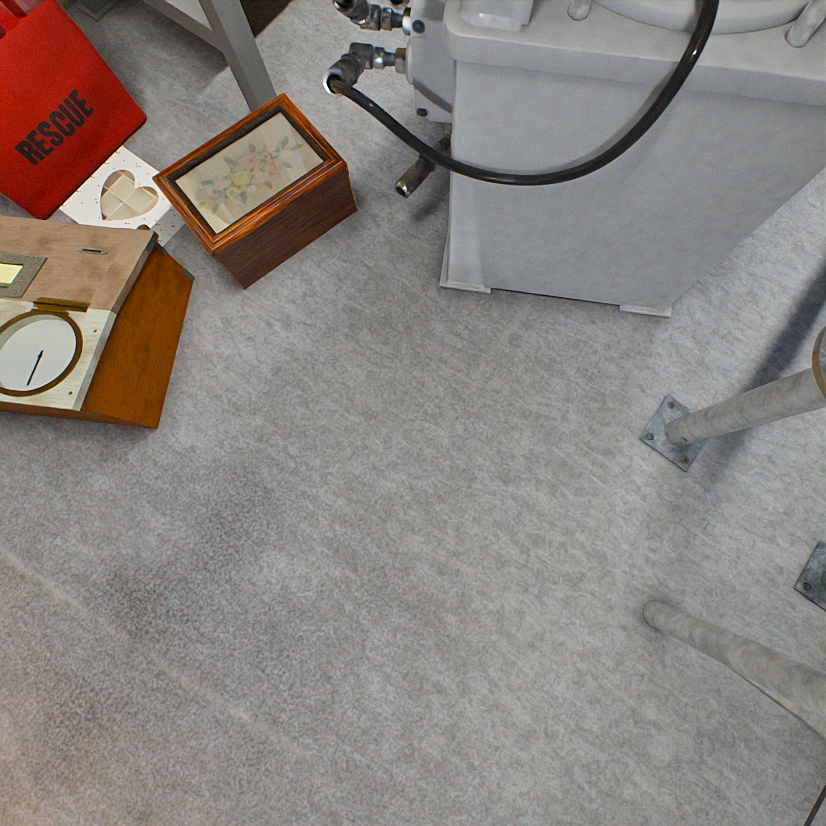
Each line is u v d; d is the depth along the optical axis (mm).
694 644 627
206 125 972
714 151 507
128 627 779
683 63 397
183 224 926
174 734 747
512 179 570
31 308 682
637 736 747
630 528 811
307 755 742
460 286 889
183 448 838
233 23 769
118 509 817
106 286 707
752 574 796
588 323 885
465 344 877
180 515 815
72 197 881
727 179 543
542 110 488
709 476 829
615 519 814
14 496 821
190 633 777
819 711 420
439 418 849
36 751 742
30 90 784
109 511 816
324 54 1007
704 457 835
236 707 755
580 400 856
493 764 739
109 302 694
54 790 731
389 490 824
